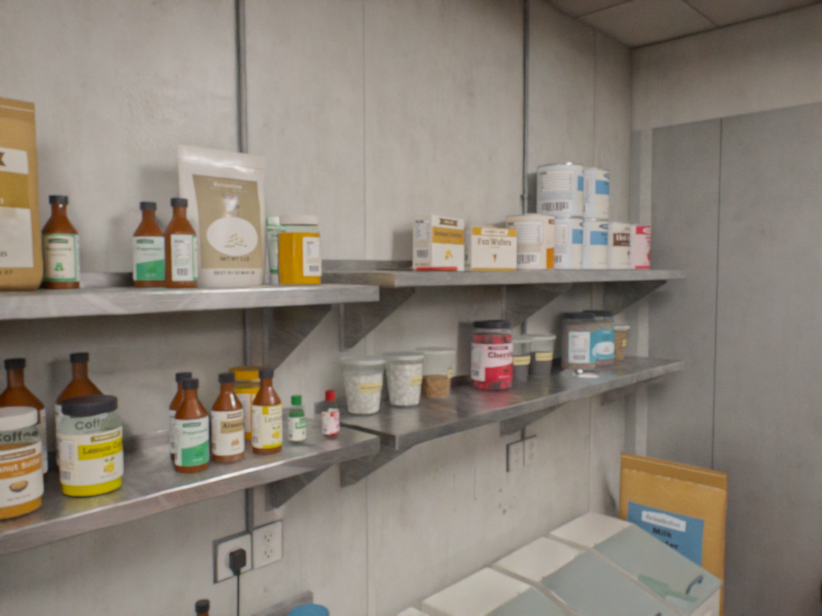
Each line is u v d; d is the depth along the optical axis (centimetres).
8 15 111.3
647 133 273.9
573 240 215.0
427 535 195.1
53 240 110.6
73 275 112.8
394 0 176.4
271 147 150.2
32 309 90.8
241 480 116.0
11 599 115.3
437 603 185.7
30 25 113.8
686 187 263.5
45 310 92.0
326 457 129.9
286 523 157.6
